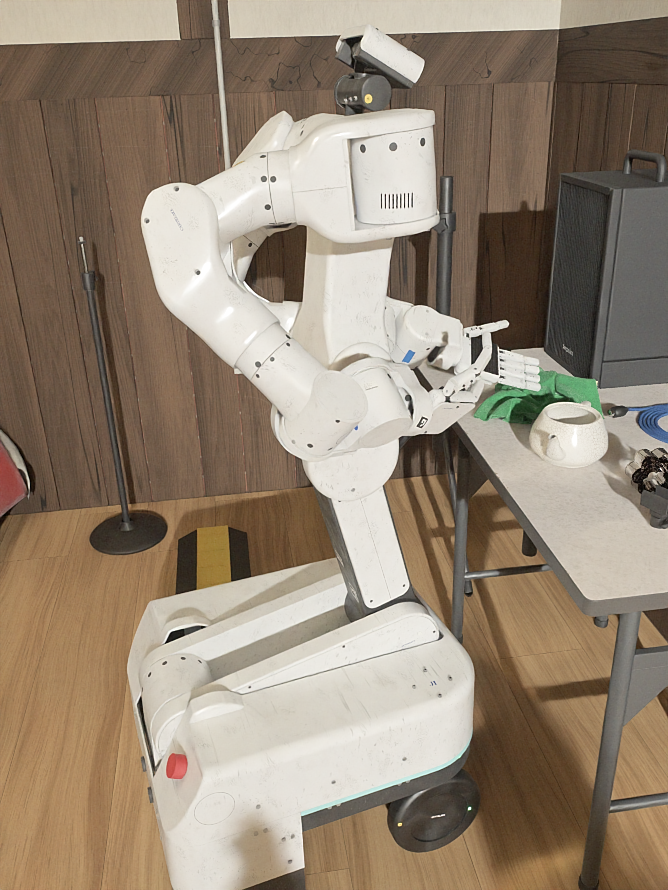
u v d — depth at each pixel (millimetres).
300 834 1371
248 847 1338
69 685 2005
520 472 1354
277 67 2326
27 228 2410
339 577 1617
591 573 1082
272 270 2571
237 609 1635
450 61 2387
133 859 1556
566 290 1757
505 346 2797
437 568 2422
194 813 1269
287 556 2506
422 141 963
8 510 2789
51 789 1715
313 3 2271
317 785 1341
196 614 1624
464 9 2334
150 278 2525
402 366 1100
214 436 2779
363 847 1565
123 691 1980
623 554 1121
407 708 1371
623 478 1324
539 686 1953
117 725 1877
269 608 1577
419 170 972
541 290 2704
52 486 2771
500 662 2035
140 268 2508
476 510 2728
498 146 2510
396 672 1452
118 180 2392
